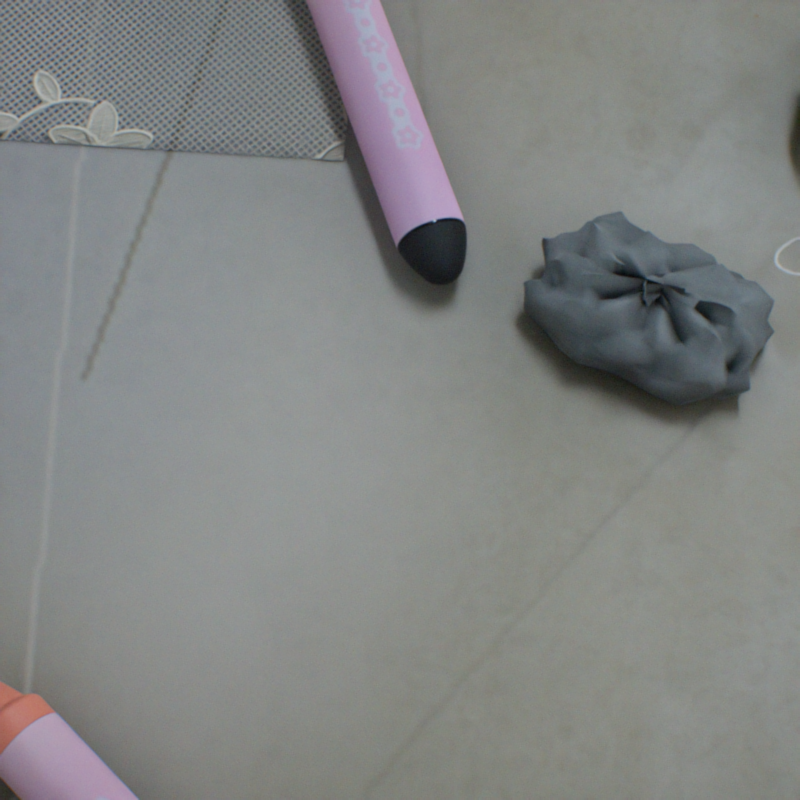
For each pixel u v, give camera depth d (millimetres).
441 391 382
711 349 367
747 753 349
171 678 359
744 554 365
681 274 373
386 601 364
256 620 363
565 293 375
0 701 344
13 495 375
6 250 399
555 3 420
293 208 401
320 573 367
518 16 419
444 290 391
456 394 381
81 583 367
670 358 370
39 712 343
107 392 384
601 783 348
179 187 404
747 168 401
